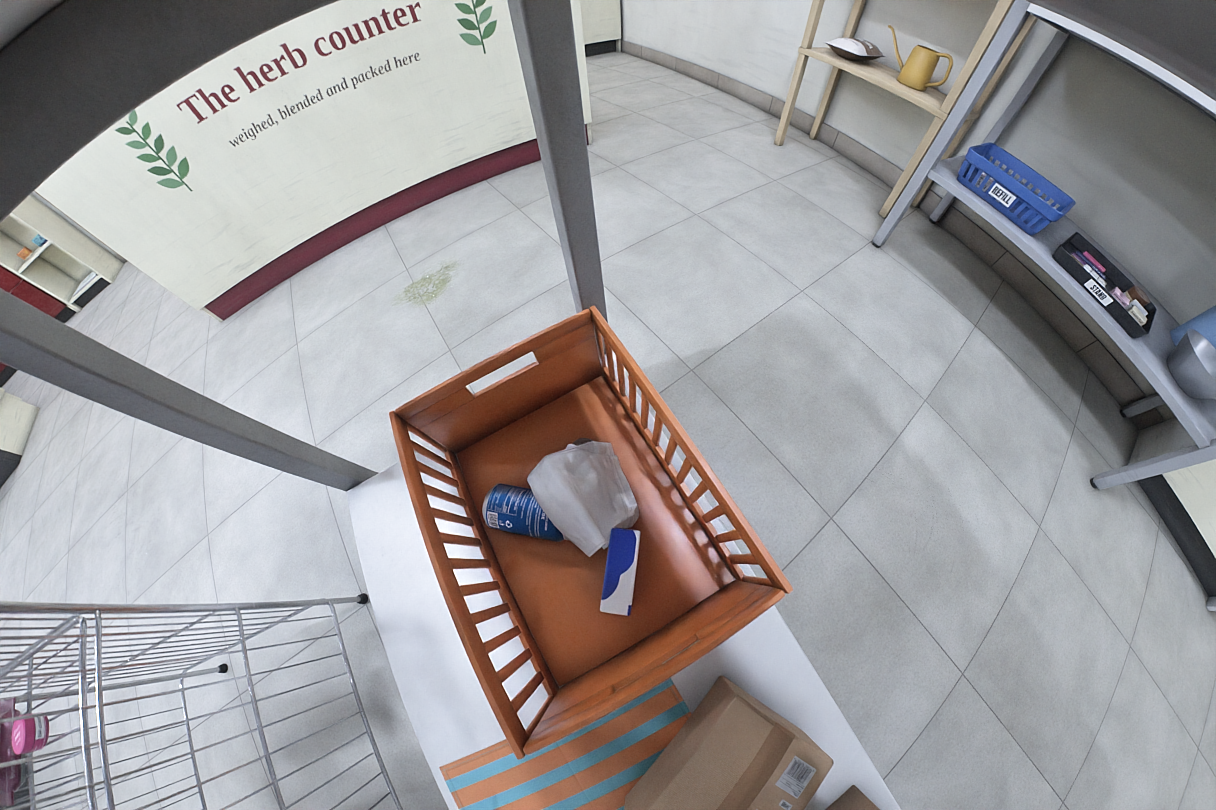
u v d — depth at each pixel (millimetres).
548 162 284
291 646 527
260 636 530
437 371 797
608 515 430
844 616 543
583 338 455
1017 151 687
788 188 1099
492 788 326
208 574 580
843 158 1228
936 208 991
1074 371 746
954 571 555
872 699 475
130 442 752
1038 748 380
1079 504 579
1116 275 504
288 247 935
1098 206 562
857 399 728
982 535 578
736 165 1168
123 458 725
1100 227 581
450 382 383
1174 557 478
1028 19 451
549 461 429
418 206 1125
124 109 87
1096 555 522
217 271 825
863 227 1005
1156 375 402
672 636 343
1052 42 435
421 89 803
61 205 393
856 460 668
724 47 1386
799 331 812
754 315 836
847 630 532
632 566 366
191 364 882
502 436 520
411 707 368
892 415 708
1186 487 437
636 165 1173
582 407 536
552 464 426
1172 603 432
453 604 282
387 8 583
